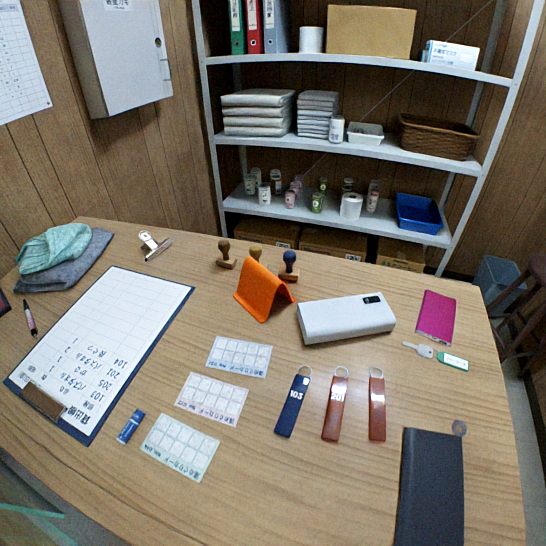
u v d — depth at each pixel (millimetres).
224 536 240
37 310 486
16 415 329
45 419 329
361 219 1439
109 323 454
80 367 389
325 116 1154
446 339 398
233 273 544
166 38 887
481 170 983
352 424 326
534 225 1345
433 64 807
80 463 290
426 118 1184
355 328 405
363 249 1577
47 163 624
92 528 234
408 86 1167
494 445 282
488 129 1145
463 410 322
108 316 466
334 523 245
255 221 1831
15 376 372
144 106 904
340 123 1108
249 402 356
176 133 1126
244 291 486
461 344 399
